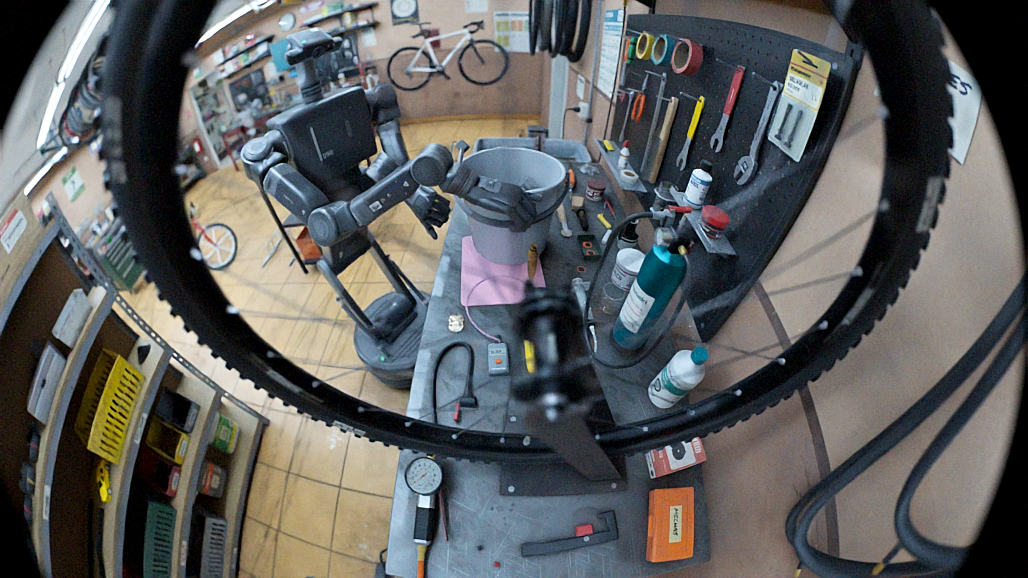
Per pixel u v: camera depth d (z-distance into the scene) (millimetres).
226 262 2263
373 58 3379
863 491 129
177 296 161
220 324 207
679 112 565
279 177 573
